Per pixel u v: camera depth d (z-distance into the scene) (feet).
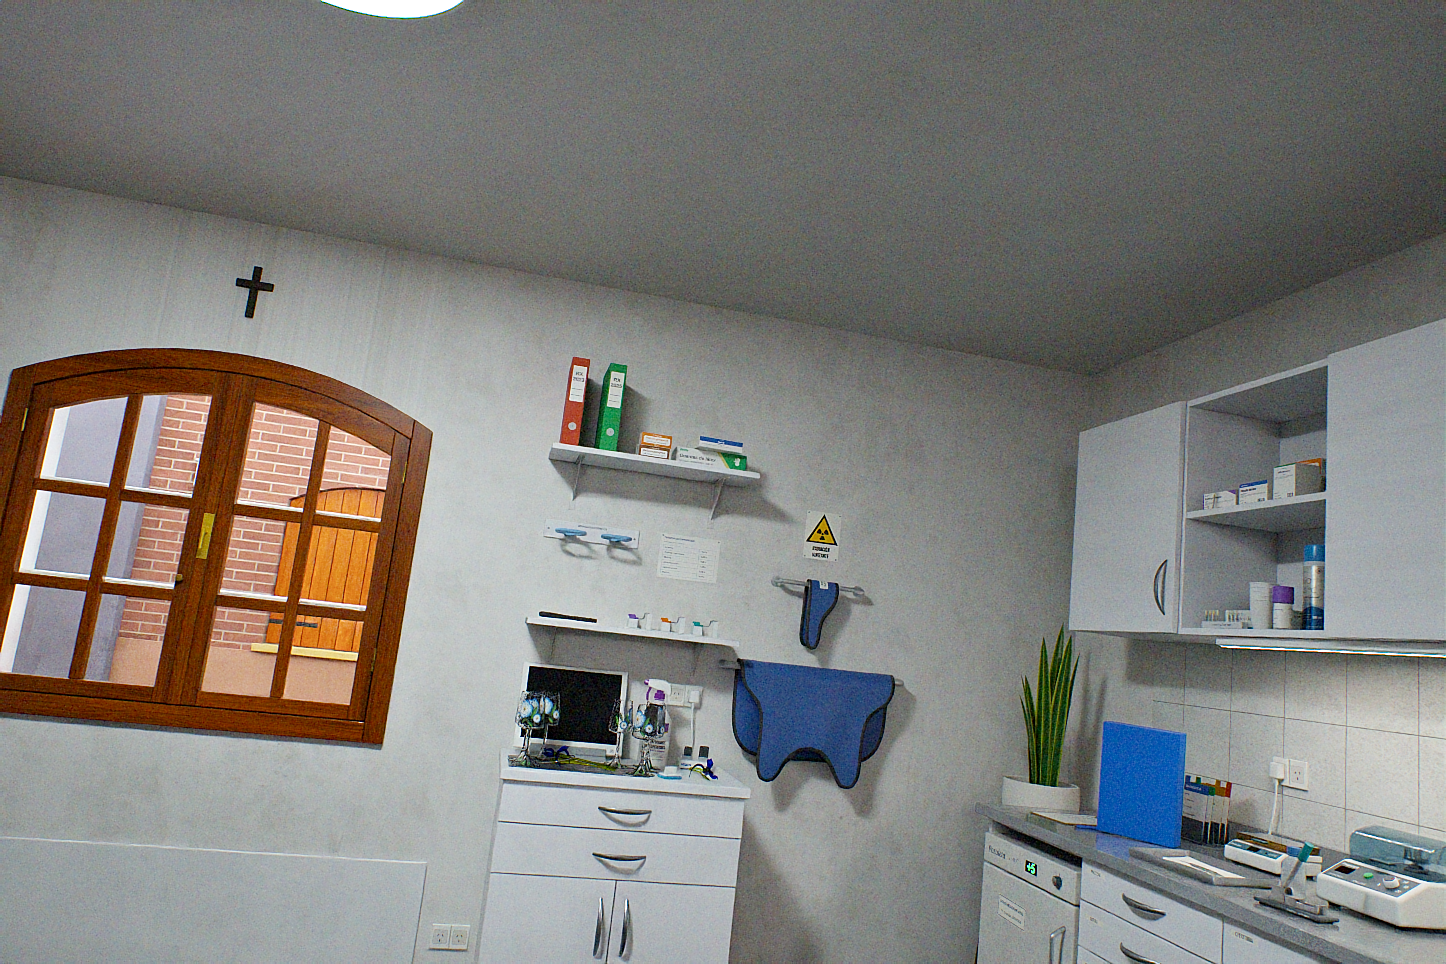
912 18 5.966
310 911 9.732
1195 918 6.812
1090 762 11.368
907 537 11.704
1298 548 8.781
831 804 11.081
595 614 10.772
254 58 7.260
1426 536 6.420
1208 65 6.094
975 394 12.150
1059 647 11.262
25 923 9.189
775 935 10.754
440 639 10.380
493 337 10.918
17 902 9.197
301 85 7.570
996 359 12.278
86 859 9.365
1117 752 8.714
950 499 11.892
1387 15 5.482
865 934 10.975
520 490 10.766
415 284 10.804
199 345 10.228
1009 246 9.005
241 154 8.902
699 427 11.310
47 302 9.961
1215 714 9.503
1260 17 5.613
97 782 9.509
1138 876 7.298
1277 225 8.036
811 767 11.085
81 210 10.144
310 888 9.759
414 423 10.541
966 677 11.639
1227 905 6.418
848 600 11.438
